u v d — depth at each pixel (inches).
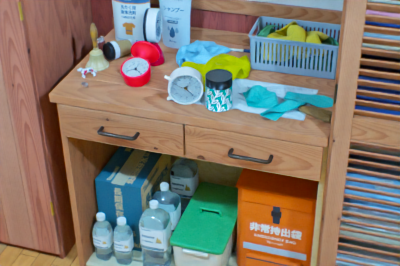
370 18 73.75
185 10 100.69
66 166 100.59
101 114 92.57
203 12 103.91
